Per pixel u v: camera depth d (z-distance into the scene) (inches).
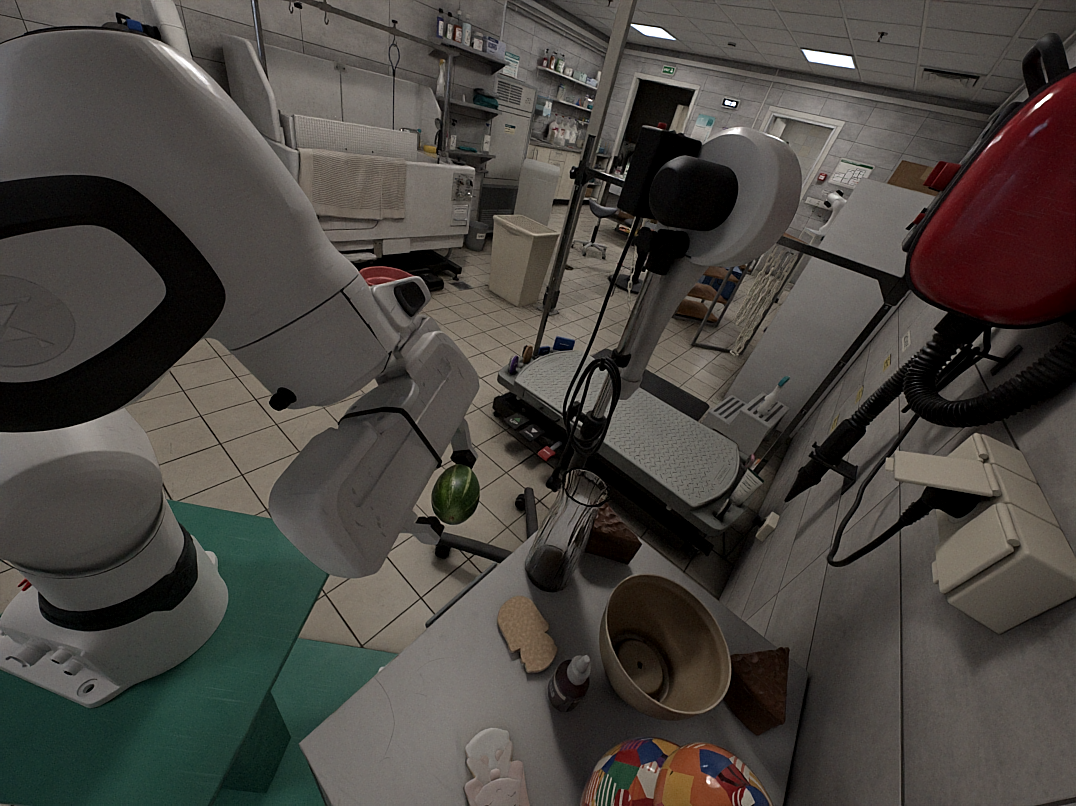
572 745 18.66
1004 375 25.79
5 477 9.82
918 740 14.65
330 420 71.74
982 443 19.05
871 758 16.06
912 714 15.61
